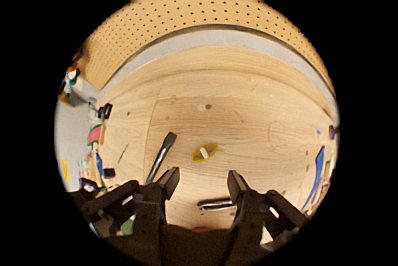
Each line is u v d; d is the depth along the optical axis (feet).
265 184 0.416
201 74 0.758
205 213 0.467
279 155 0.434
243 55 0.463
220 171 0.535
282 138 0.452
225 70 0.709
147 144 0.720
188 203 0.520
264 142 0.497
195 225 0.442
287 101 0.480
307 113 0.352
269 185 0.401
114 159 0.849
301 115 0.395
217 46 0.449
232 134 0.571
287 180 0.342
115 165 0.820
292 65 0.254
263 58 0.391
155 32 0.286
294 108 0.441
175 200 0.546
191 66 0.731
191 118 0.669
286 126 0.455
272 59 0.341
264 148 0.488
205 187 0.529
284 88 0.507
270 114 0.521
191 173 0.576
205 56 0.582
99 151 1.160
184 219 0.479
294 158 0.365
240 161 0.517
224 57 0.552
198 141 0.617
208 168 0.558
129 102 0.989
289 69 0.296
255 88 0.596
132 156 0.745
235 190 0.179
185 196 0.541
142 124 0.792
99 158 1.005
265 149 0.484
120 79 0.870
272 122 0.505
